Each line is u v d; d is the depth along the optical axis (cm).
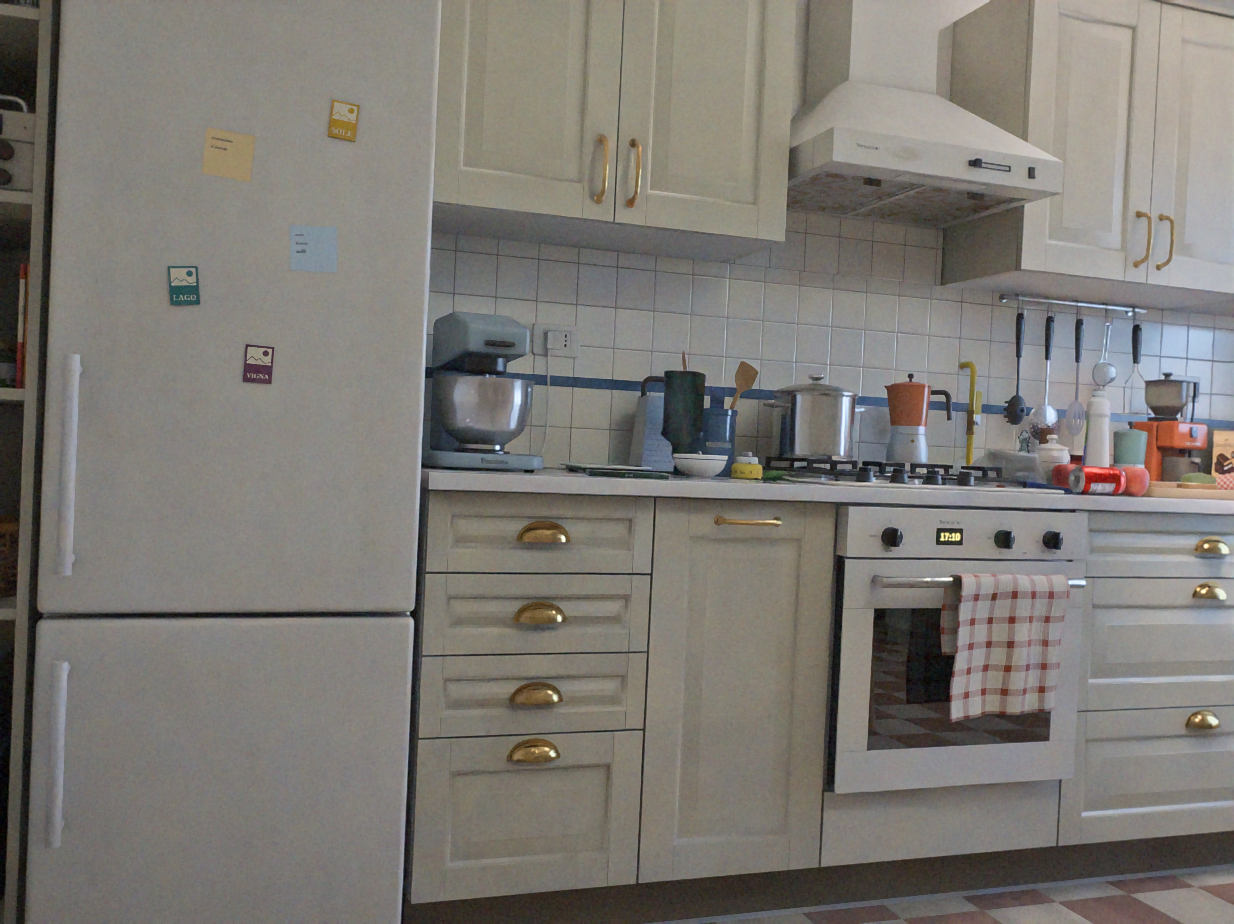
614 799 209.6
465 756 200.2
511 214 229.3
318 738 185.1
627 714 210.0
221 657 179.9
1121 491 248.3
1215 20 283.1
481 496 199.8
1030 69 265.7
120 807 175.6
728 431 260.1
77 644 172.9
